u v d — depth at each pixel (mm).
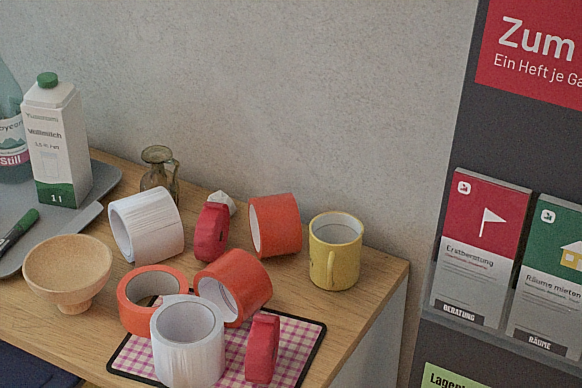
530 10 1114
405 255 1552
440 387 1416
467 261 1285
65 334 1421
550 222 1197
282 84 1489
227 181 1670
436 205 1464
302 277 1520
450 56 1311
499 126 1195
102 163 1722
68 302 1394
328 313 1457
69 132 1567
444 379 1406
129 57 1626
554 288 1232
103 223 1625
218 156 1647
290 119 1519
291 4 1398
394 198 1499
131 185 1709
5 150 1657
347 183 1532
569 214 1179
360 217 1557
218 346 1310
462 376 1388
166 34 1555
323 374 1361
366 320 1445
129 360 1375
